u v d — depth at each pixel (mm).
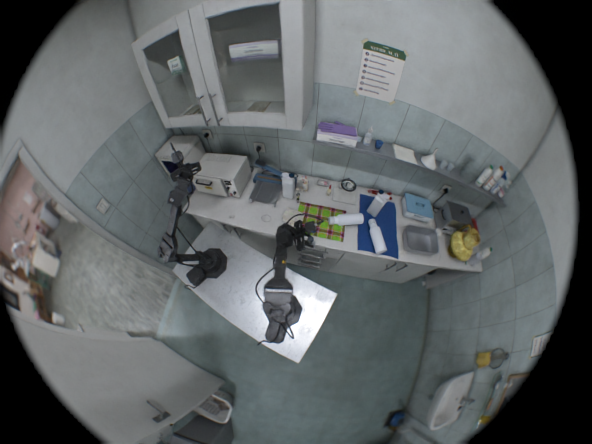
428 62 419
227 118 728
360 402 923
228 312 877
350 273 1516
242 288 957
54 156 318
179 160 612
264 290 550
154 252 1316
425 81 506
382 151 849
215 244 1118
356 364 1198
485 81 283
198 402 631
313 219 1128
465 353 561
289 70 487
